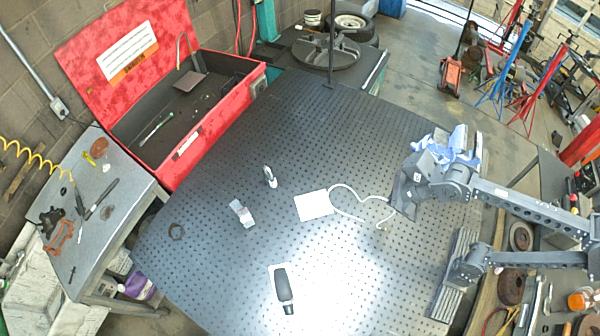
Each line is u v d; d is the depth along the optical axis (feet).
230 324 2.196
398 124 3.559
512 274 3.576
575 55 6.244
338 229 2.759
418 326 2.063
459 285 2.137
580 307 1.544
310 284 2.436
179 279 2.458
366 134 3.471
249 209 2.933
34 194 2.509
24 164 2.177
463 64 9.014
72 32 2.271
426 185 1.751
